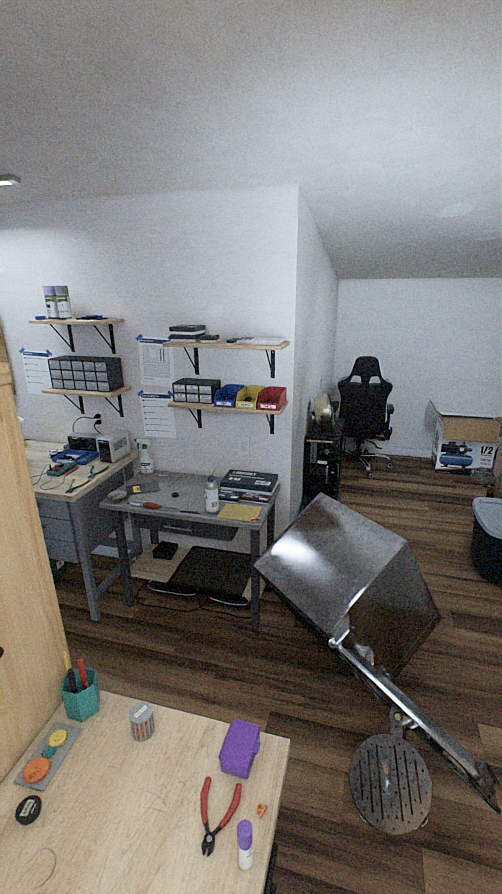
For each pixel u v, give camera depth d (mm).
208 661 2212
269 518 2532
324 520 1967
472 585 2761
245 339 2125
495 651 2263
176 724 961
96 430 2727
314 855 1456
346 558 1773
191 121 1446
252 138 1548
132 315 2386
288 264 2080
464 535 3313
